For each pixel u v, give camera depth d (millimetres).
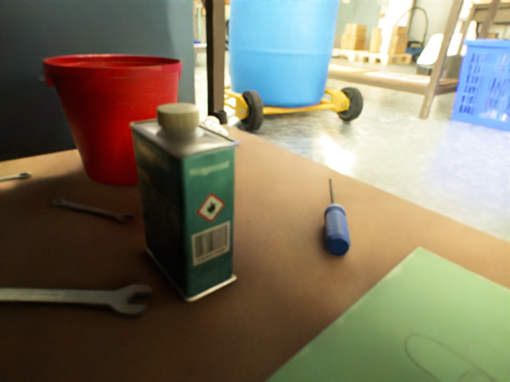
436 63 1654
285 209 502
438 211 837
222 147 271
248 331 296
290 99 1477
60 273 354
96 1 820
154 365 262
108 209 481
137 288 331
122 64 627
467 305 308
